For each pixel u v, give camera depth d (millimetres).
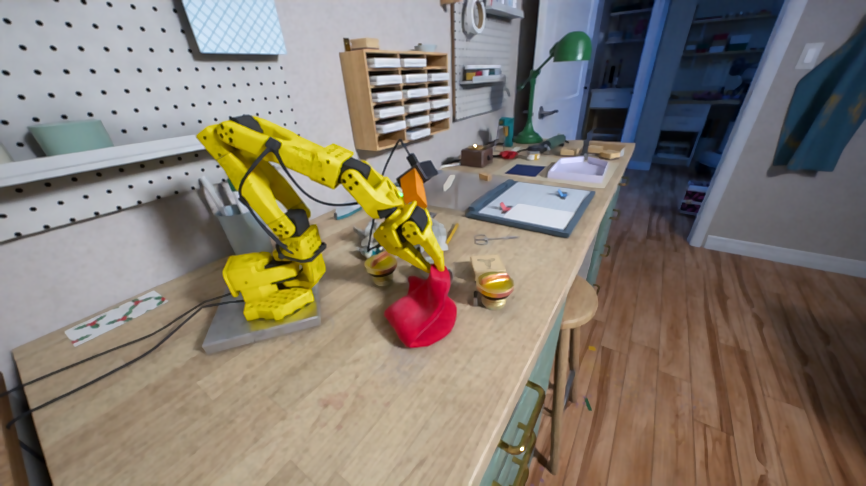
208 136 326
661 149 3972
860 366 1278
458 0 936
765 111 1721
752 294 1706
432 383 332
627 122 3460
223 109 539
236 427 300
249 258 419
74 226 442
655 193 3114
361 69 705
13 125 365
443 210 758
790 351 1363
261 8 522
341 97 759
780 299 1659
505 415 301
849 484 929
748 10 3423
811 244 1853
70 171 363
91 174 428
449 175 1022
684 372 1299
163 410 320
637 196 3068
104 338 420
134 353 393
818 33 1508
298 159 329
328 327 417
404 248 398
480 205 738
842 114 1525
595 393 1237
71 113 400
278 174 390
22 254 409
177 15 461
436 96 1010
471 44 1133
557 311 447
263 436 291
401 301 413
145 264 521
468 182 887
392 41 849
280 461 271
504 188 852
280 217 364
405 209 374
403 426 293
